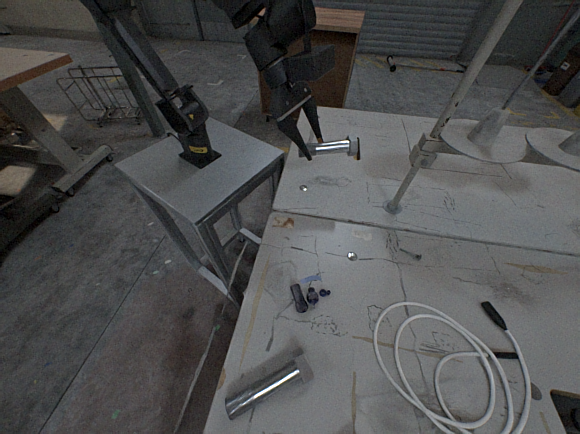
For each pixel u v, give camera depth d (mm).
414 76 3205
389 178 618
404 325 374
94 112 2359
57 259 1287
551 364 349
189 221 509
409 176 464
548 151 370
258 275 431
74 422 859
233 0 311
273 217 522
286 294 409
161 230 1430
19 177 1710
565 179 632
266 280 425
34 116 1307
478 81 3084
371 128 783
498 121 348
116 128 2173
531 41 3336
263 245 473
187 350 1017
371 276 434
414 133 769
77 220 1465
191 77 3006
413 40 3501
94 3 385
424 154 409
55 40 3910
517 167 662
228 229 1446
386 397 319
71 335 1045
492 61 3593
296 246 473
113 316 1105
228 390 320
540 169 658
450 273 442
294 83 383
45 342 1025
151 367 974
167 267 1271
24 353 997
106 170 1782
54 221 1456
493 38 280
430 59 3636
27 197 1583
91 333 1052
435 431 298
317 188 587
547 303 409
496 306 403
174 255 1320
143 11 3882
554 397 378
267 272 435
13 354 993
